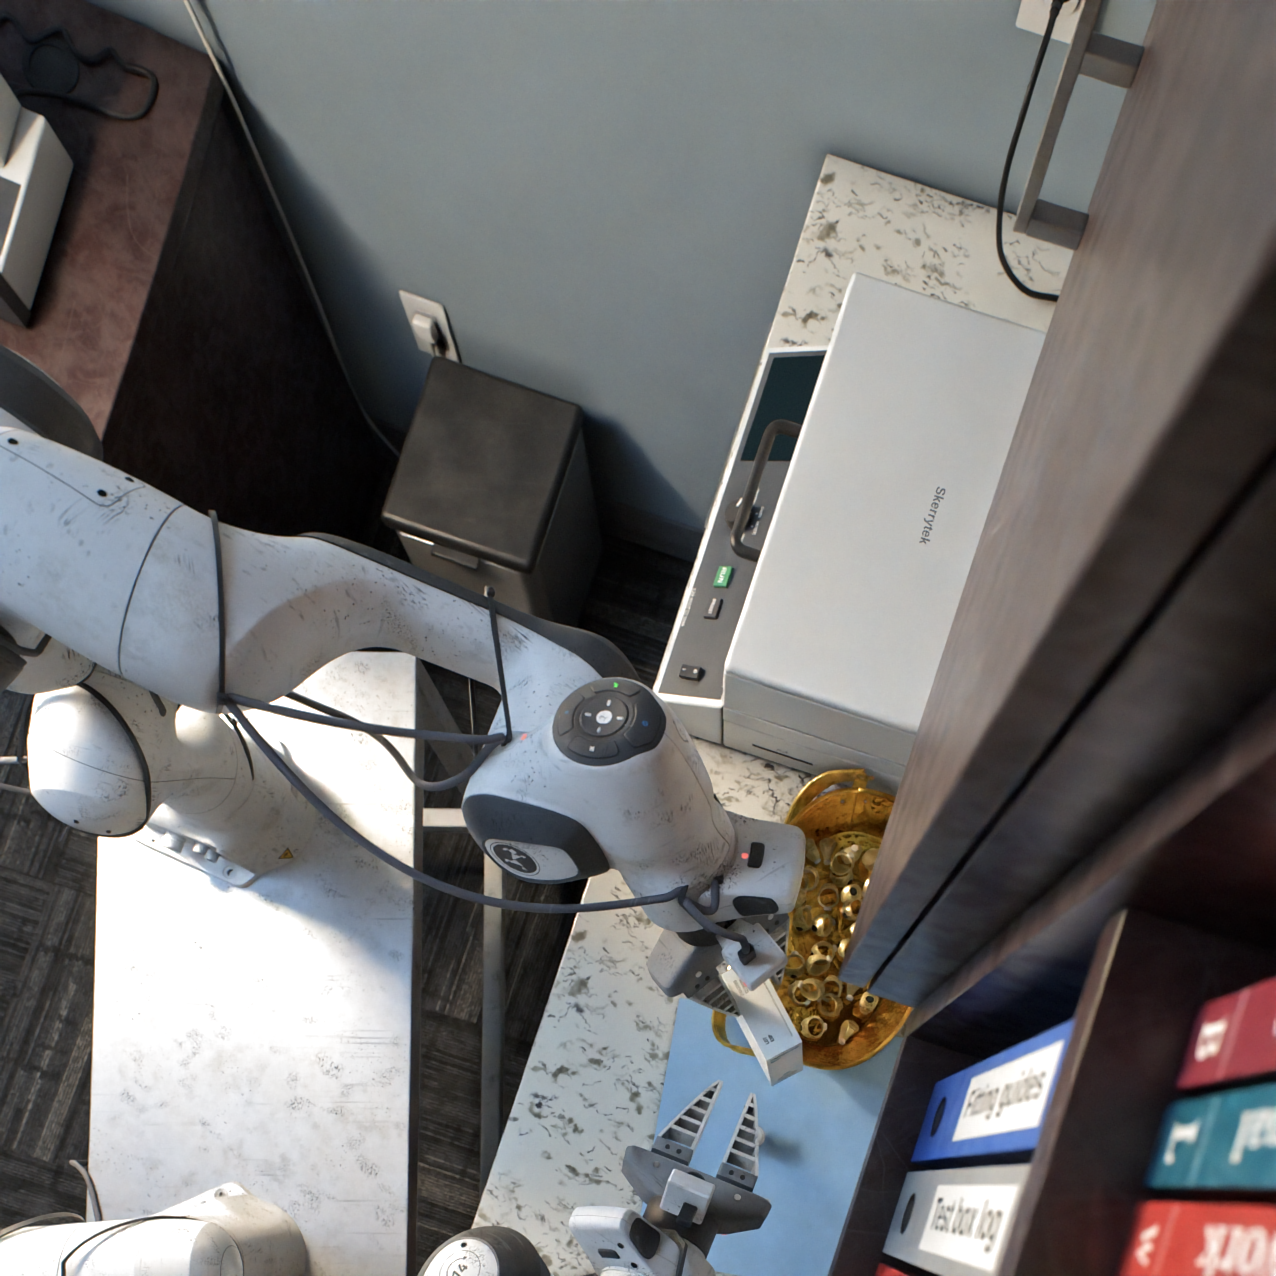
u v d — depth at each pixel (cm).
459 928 219.0
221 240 161.0
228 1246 103.5
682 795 73.2
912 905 49.8
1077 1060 34.8
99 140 150.1
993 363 110.1
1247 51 24.9
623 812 72.4
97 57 150.1
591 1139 125.5
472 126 146.5
